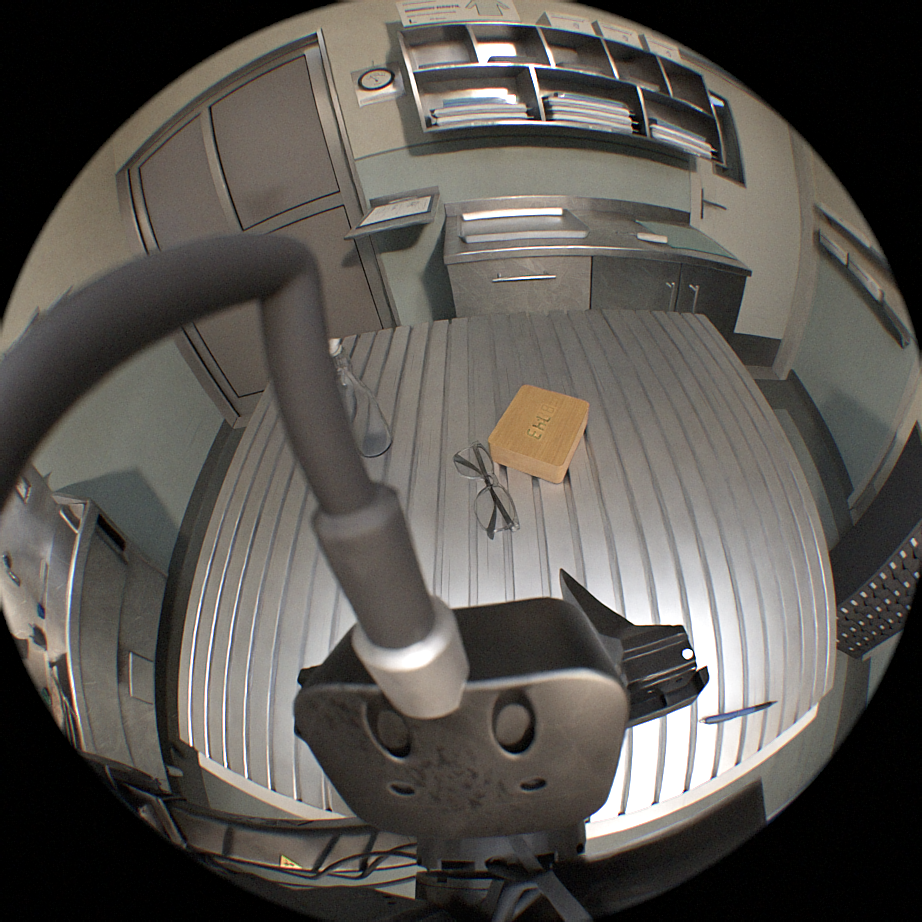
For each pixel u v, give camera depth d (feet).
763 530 1.163
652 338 2.041
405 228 3.756
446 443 1.720
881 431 1.830
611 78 1.220
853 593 1.442
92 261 1.941
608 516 1.364
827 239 1.575
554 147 2.763
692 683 0.329
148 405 4.182
